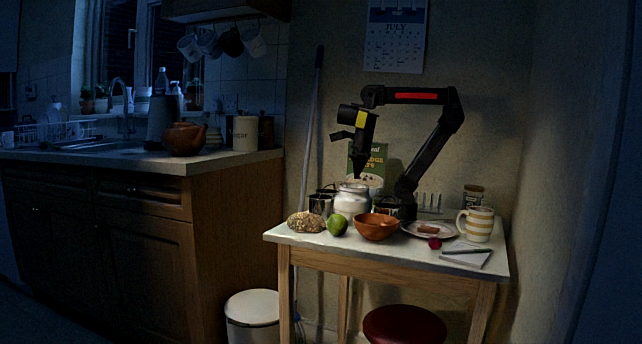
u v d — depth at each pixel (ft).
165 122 4.317
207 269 3.930
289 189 5.302
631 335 1.244
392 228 3.094
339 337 5.407
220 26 4.687
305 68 4.725
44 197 4.436
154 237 3.871
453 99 3.350
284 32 4.630
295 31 4.610
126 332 4.561
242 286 4.669
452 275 2.929
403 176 3.651
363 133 3.568
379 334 3.514
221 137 4.532
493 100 4.179
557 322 1.440
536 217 2.661
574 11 1.846
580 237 1.322
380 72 4.469
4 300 5.525
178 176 3.491
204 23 4.312
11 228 5.105
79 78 6.280
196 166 3.494
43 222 4.612
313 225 3.274
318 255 3.233
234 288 4.497
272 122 4.808
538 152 2.938
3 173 4.791
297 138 5.045
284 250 3.296
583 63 1.646
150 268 4.005
